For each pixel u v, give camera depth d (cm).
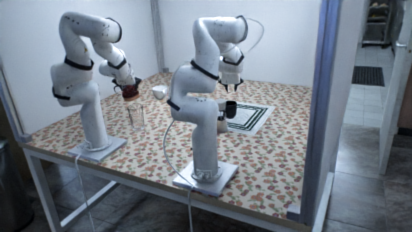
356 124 336.2
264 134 152.4
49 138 159.7
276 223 102.5
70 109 185.6
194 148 114.5
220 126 154.1
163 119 174.1
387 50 613.5
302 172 122.6
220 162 128.9
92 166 137.2
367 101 391.0
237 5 211.0
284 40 206.2
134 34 225.9
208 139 111.1
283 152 136.6
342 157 279.7
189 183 113.8
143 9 230.5
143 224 216.1
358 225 205.7
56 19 168.5
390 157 275.9
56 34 169.8
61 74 121.3
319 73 76.9
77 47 117.7
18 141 158.3
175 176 124.3
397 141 300.0
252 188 115.1
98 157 137.2
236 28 107.9
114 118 178.6
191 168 125.9
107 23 118.5
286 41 205.8
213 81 107.3
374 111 363.5
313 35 196.8
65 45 116.7
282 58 211.6
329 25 72.4
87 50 121.4
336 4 69.3
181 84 109.0
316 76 77.5
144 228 212.6
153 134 158.2
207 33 107.1
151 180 122.8
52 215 179.1
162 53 253.4
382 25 655.9
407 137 305.9
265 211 103.8
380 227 203.2
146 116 179.0
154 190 125.9
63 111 181.4
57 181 267.5
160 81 236.8
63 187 259.3
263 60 218.2
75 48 117.3
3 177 198.9
